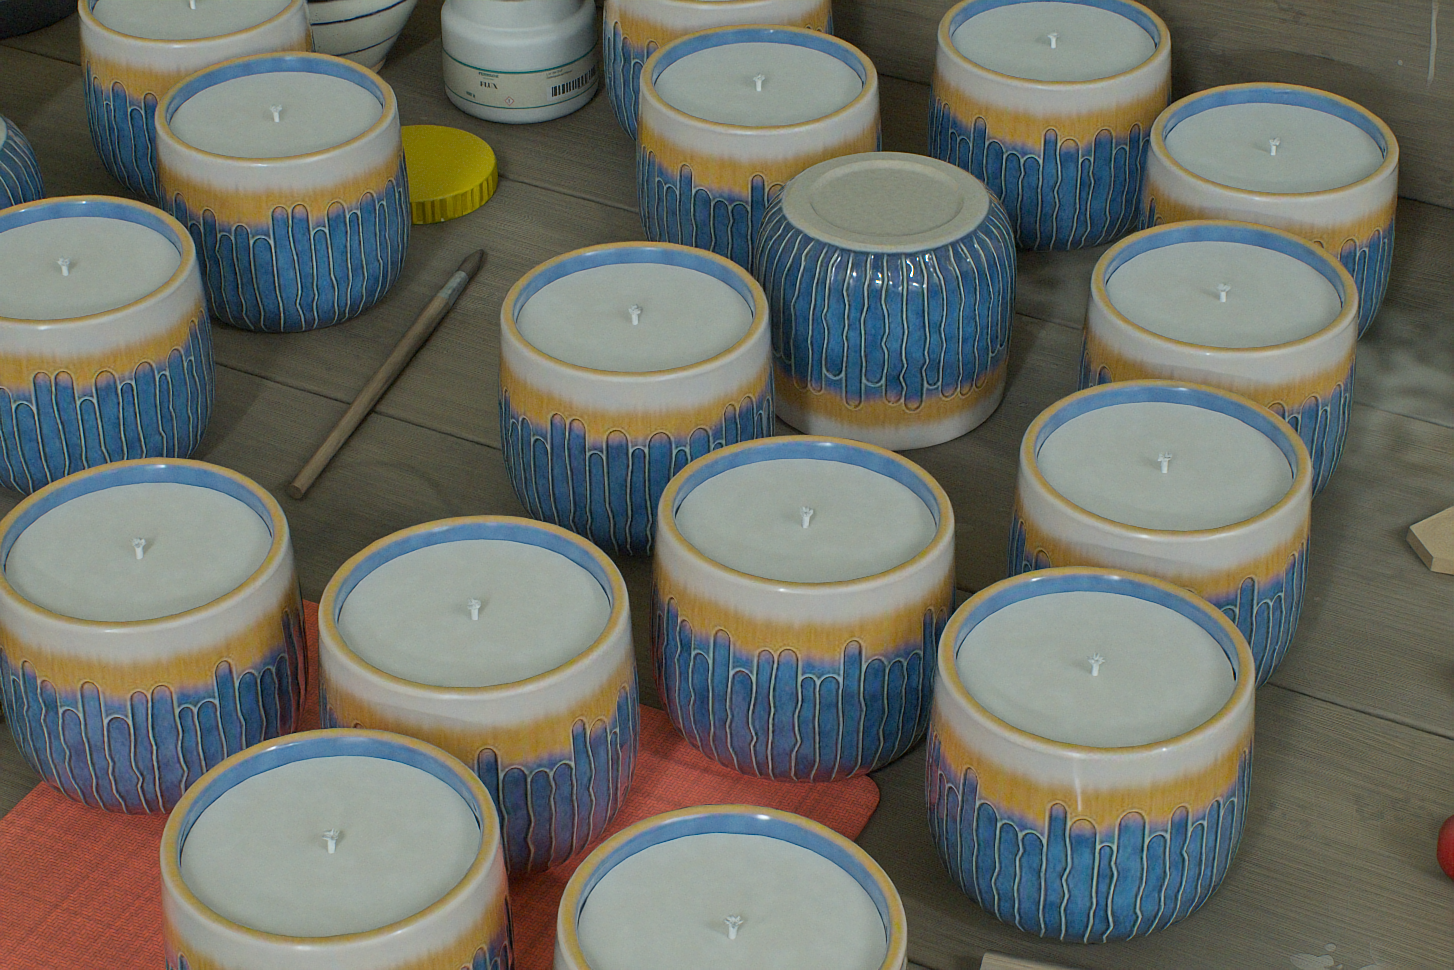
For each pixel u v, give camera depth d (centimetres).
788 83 115.6
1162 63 116.0
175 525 92.6
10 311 103.0
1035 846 85.2
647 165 114.8
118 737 89.5
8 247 106.3
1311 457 102.2
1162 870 85.5
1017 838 85.3
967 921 88.9
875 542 91.9
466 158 123.1
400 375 112.4
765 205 112.9
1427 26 117.9
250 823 81.7
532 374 99.7
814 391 107.4
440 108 128.8
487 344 114.0
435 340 114.3
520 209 122.0
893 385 106.4
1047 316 115.4
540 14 125.2
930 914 89.2
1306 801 93.0
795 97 114.7
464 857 80.6
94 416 103.0
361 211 112.2
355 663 86.2
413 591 89.9
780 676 90.1
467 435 109.3
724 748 92.3
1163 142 110.5
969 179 108.4
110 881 90.2
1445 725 95.9
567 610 89.1
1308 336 99.9
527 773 86.6
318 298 113.0
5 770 94.6
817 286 105.3
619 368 99.9
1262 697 97.1
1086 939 87.0
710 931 78.3
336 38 127.1
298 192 110.4
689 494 93.9
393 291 117.1
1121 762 83.2
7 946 88.0
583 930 78.2
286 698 92.1
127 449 104.2
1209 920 88.9
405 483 106.8
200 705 89.4
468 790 82.0
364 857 80.6
